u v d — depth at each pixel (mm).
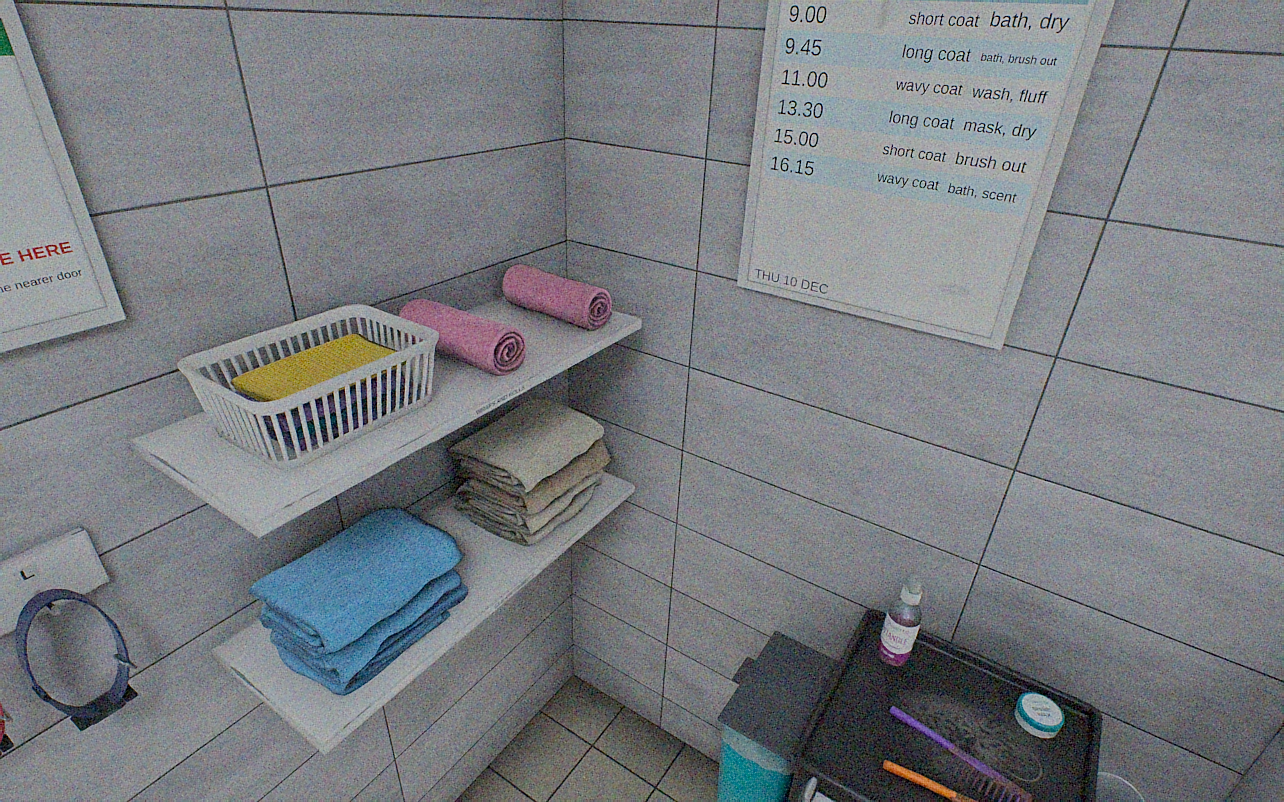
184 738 1030
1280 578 952
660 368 1420
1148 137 845
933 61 929
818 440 1277
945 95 936
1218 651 1034
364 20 926
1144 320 922
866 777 947
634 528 1661
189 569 955
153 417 855
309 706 944
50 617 827
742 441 1376
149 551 902
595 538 1760
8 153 661
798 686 1161
